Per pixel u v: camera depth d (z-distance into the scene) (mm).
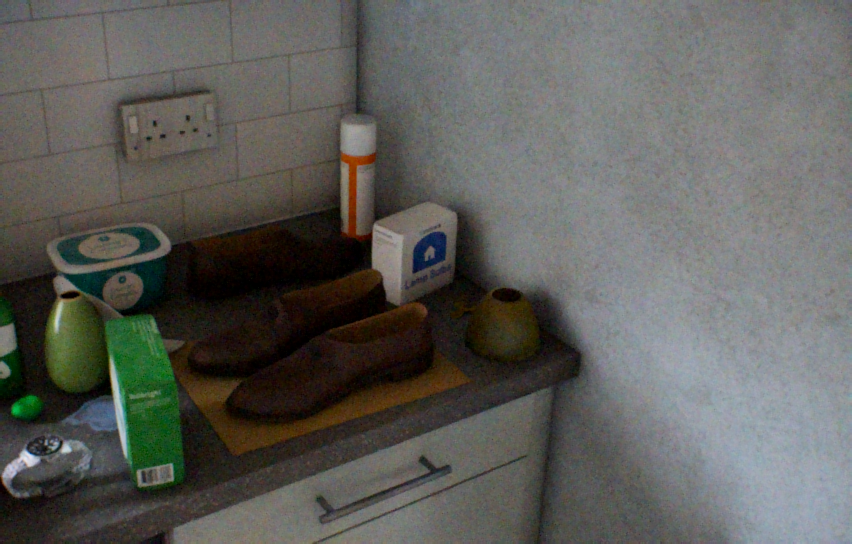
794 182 1125
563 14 1360
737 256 1215
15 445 1258
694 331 1300
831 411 1156
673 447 1381
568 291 1485
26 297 1574
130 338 1216
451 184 1665
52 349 1318
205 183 1740
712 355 1284
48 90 1531
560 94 1401
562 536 1639
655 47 1243
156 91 1626
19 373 1338
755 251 1191
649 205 1313
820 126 1082
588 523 1575
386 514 1457
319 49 1760
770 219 1163
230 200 1780
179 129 1646
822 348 1146
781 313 1181
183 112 1638
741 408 1265
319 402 1337
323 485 1362
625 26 1275
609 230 1385
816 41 1063
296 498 1344
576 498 1585
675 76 1228
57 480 1192
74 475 1188
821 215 1107
